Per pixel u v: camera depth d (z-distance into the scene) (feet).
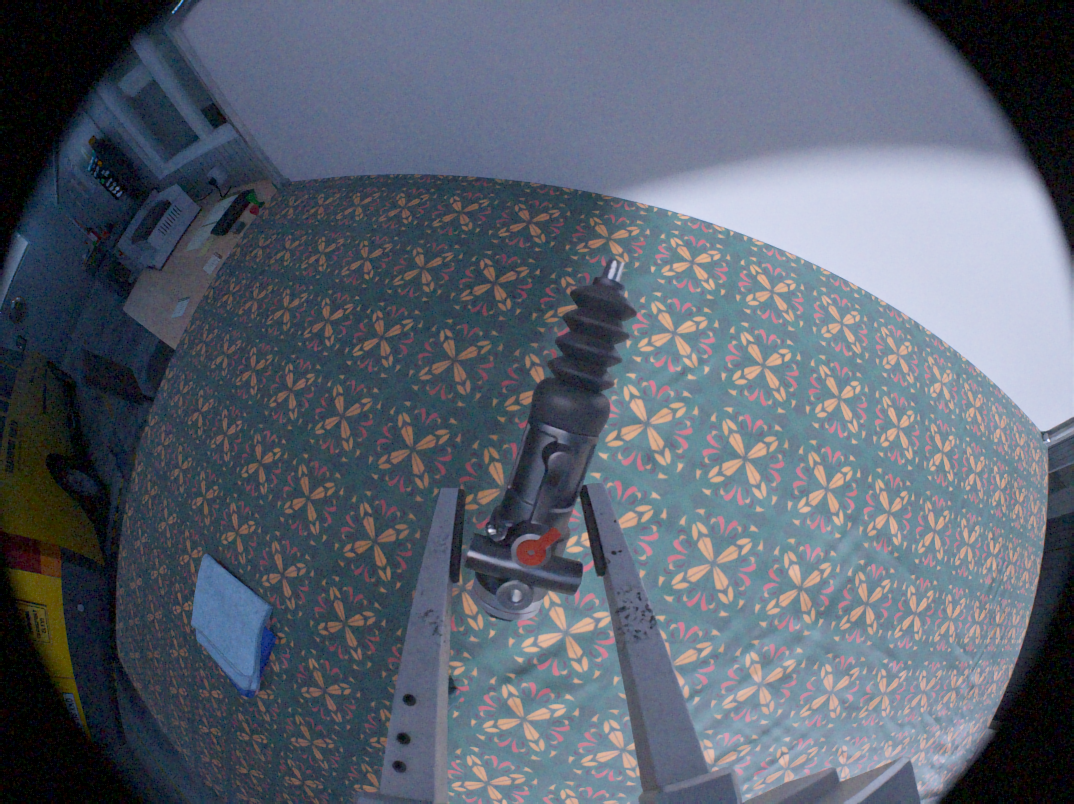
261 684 1.088
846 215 1.017
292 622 1.174
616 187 1.510
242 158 2.934
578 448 0.341
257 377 1.551
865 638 0.869
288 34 0.828
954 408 1.035
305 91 1.247
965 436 0.983
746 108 0.865
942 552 0.874
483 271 1.519
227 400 1.548
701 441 1.202
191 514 1.388
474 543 0.325
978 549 0.802
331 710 1.043
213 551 1.309
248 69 1.009
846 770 0.646
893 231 0.914
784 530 1.069
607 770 0.888
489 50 0.973
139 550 1.382
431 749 0.165
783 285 1.333
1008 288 0.578
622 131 1.203
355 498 1.298
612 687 0.998
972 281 0.750
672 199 1.442
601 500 0.375
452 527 0.340
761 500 1.113
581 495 0.389
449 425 1.333
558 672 1.037
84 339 9.473
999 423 0.929
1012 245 0.431
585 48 0.880
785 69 0.636
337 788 0.902
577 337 0.329
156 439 1.595
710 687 0.945
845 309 1.264
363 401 1.412
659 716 0.186
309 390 1.471
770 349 1.261
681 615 1.044
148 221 2.877
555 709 0.994
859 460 1.084
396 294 1.550
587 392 0.332
